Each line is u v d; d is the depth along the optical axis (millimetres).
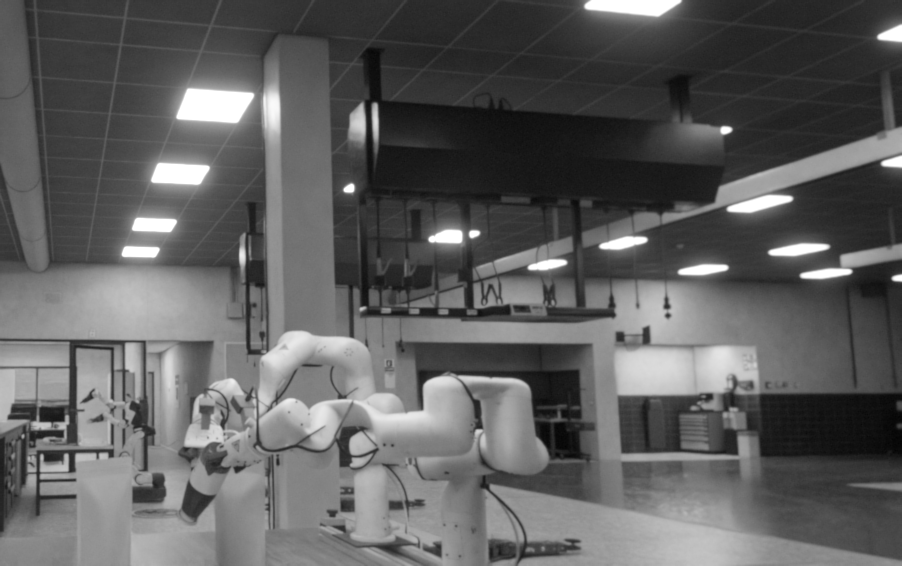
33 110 6020
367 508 1943
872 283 15352
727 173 7876
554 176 5063
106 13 4576
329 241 4750
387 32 4832
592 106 6067
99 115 6194
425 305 13693
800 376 15073
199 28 4766
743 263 13089
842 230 10578
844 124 6498
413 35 4874
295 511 4544
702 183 5276
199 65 5288
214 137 6723
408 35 4873
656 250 11909
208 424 1776
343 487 9162
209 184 8167
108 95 5793
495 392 1237
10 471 6887
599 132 5092
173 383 17662
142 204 8971
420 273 9033
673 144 5195
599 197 5178
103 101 5907
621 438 15873
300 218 4728
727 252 12105
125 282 12705
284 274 4673
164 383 19240
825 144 7005
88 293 12571
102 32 4810
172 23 4701
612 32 4850
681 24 4752
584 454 13994
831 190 8549
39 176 7726
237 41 4940
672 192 5260
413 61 5246
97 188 8285
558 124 5038
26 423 9965
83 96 5809
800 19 4699
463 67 5345
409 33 4847
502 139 4948
